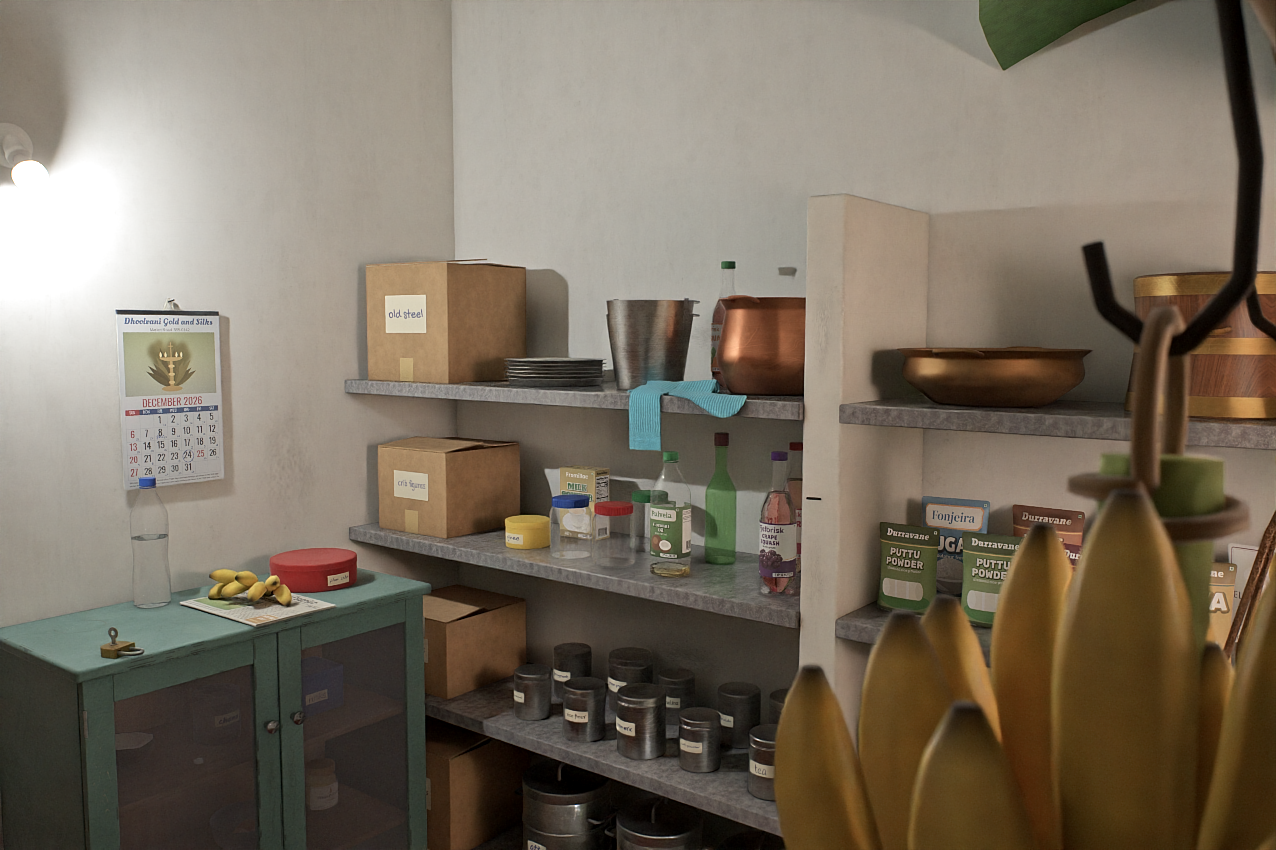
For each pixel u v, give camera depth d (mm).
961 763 261
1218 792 277
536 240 2837
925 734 311
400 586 2468
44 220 2143
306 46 2606
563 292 2791
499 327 2722
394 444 2761
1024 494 2077
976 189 2090
